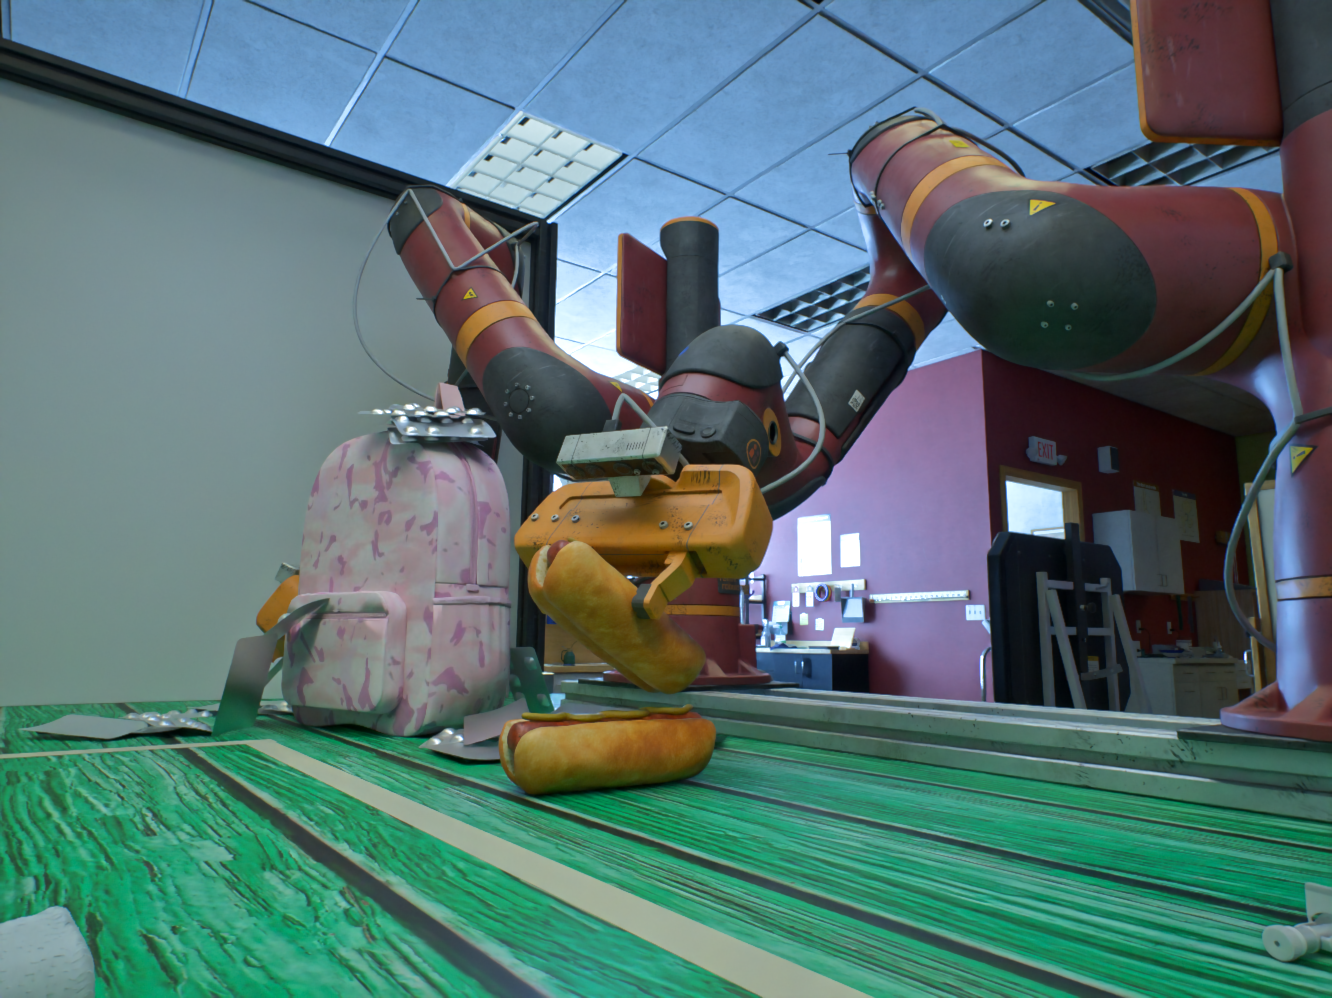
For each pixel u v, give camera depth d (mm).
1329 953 277
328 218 1473
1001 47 3359
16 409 1182
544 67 3508
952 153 728
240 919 298
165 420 1289
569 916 305
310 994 236
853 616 7510
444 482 870
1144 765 565
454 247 1092
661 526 594
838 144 4028
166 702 1234
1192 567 8573
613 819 469
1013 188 623
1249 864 388
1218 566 8934
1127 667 3089
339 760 680
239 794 530
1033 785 597
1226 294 574
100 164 1279
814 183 4373
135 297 1285
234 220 1382
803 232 4912
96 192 1271
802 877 359
